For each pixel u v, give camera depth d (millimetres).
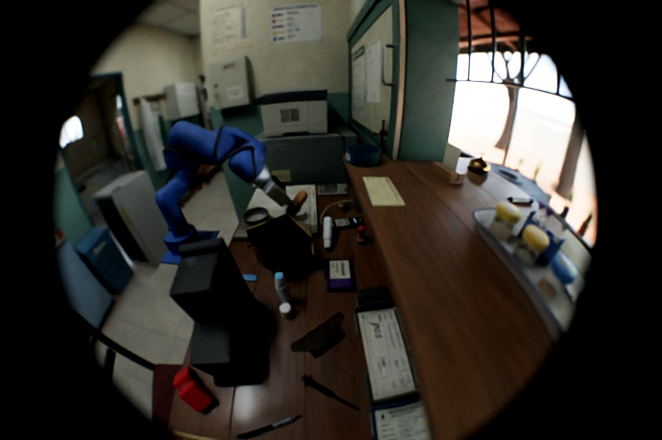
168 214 590
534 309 146
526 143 6022
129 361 683
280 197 551
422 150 587
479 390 98
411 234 299
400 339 367
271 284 533
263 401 270
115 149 3216
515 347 119
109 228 1200
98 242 962
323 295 500
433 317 178
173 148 453
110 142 3079
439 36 374
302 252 600
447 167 474
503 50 1475
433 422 89
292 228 595
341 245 665
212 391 270
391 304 438
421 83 465
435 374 126
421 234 297
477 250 254
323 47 1072
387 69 518
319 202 912
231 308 346
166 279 1363
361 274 556
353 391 291
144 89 1623
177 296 265
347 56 1112
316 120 967
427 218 333
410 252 265
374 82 665
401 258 257
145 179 1342
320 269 578
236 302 455
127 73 1242
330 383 309
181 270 309
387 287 462
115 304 1029
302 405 269
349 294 500
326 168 1083
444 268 234
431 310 186
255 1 823
